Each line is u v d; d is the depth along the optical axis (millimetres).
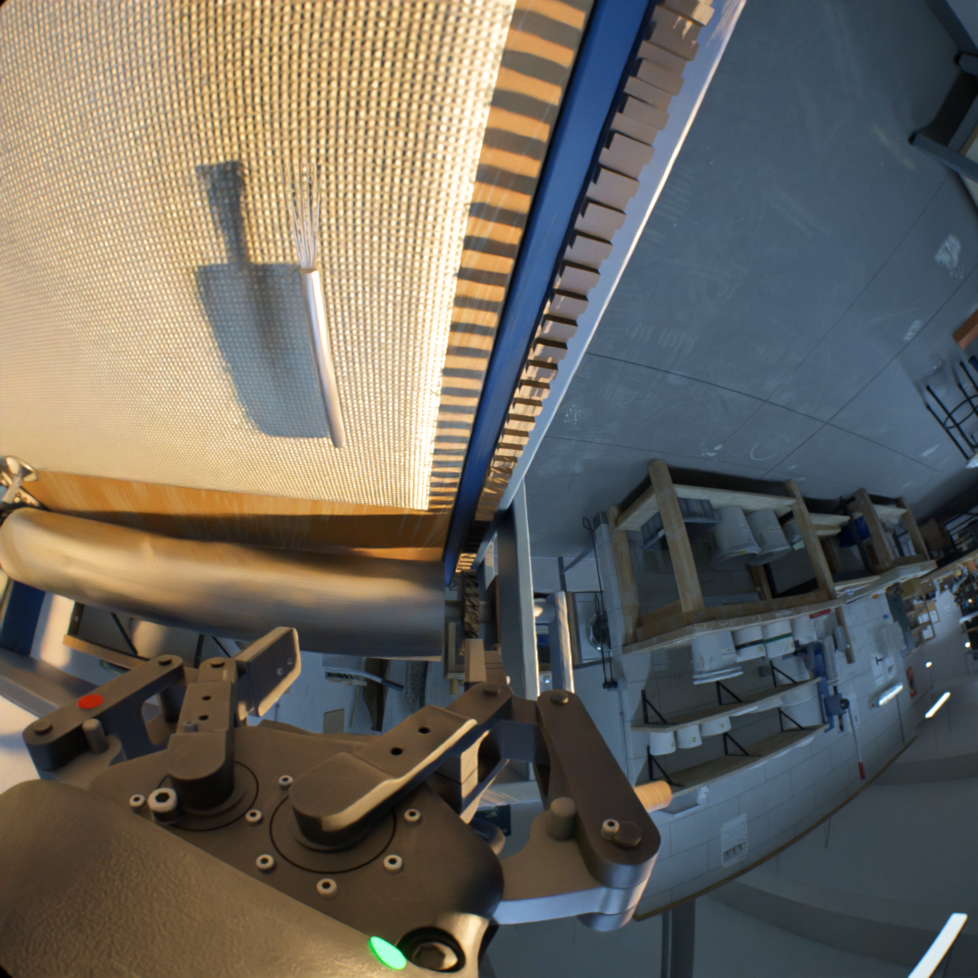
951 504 2259
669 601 1959
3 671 119
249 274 114
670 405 1398
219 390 165
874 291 814
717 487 1992
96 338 116
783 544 1774
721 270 877
